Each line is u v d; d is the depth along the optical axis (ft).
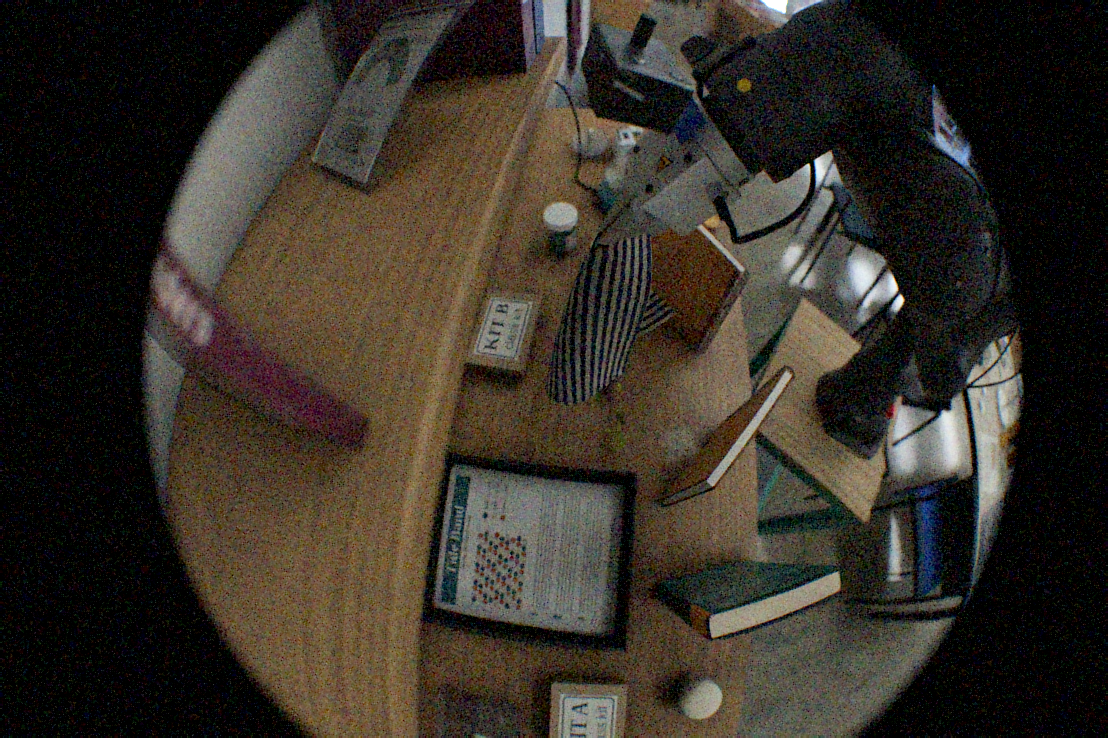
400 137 0.616
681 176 0.662
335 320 0.426
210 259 0.450
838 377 2.052
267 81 0.414
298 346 0.411
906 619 2.631
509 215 2.536
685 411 1.918
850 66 0.351
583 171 2.753
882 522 4.104
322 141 0.571
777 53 0.426
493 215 0.516
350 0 0.432
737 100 0.512
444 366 0.404
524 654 1.416
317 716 0.205
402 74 0.478
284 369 0.232
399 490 0.339
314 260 0.477
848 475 2.011
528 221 2.505
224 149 0.380
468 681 1.339
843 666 3.209
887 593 3.597
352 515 0.325
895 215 0.419
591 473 1.686
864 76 0.347
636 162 0.768
